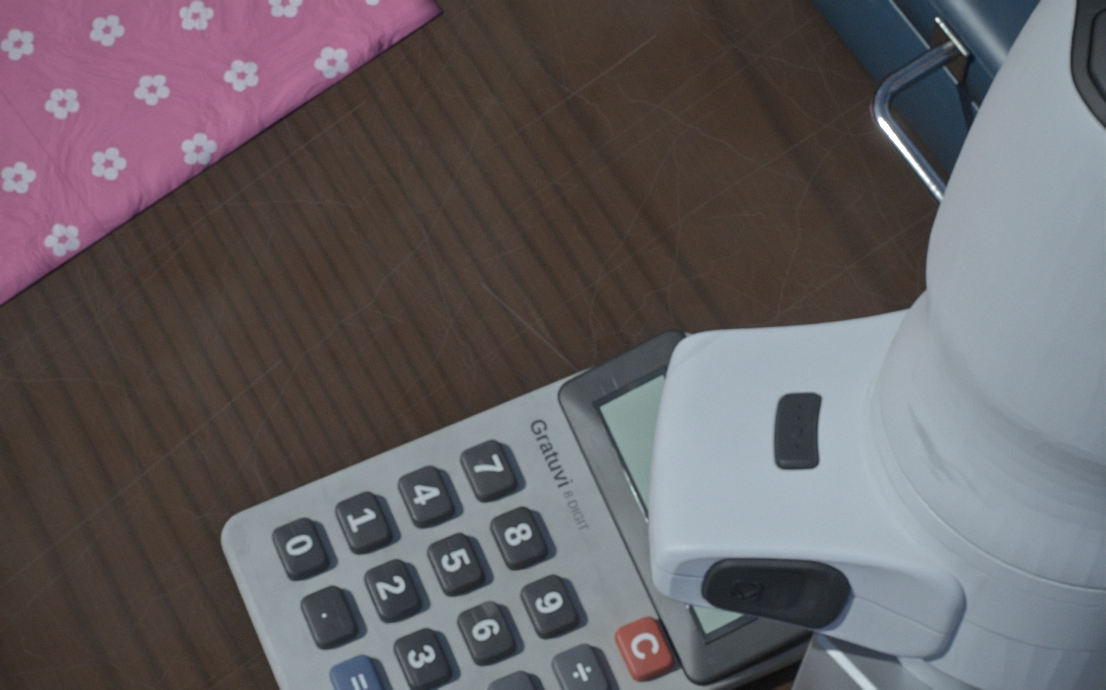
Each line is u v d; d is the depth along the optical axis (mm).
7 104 974
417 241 950
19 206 960
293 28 981
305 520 898
